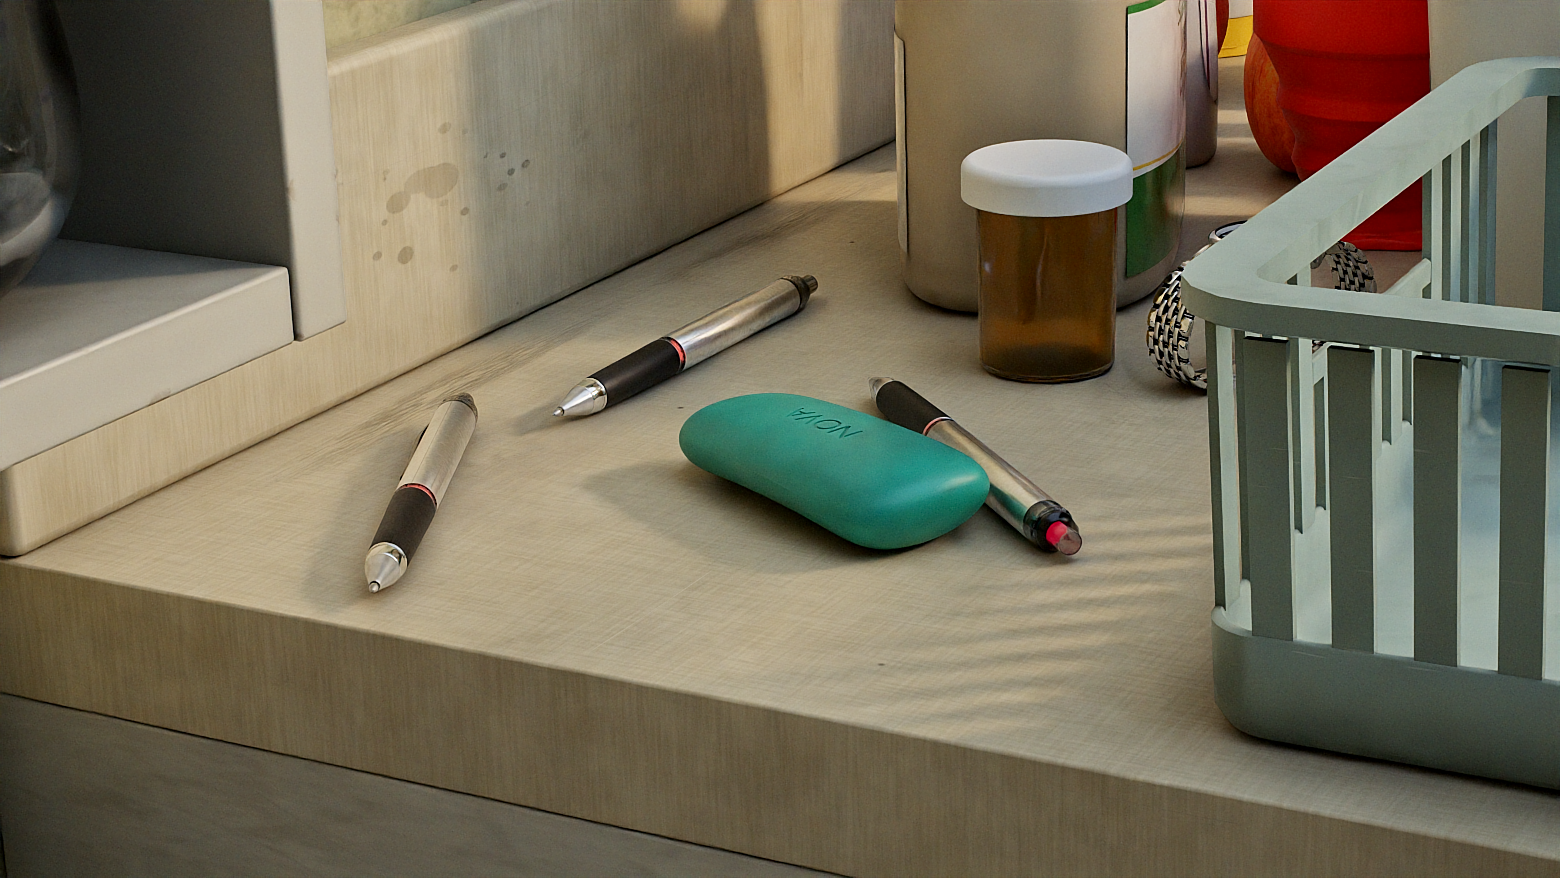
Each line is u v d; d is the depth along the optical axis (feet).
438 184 3.022
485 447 2.803
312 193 1.972
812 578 2.463
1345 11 3.215
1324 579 2.350
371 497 2.682
